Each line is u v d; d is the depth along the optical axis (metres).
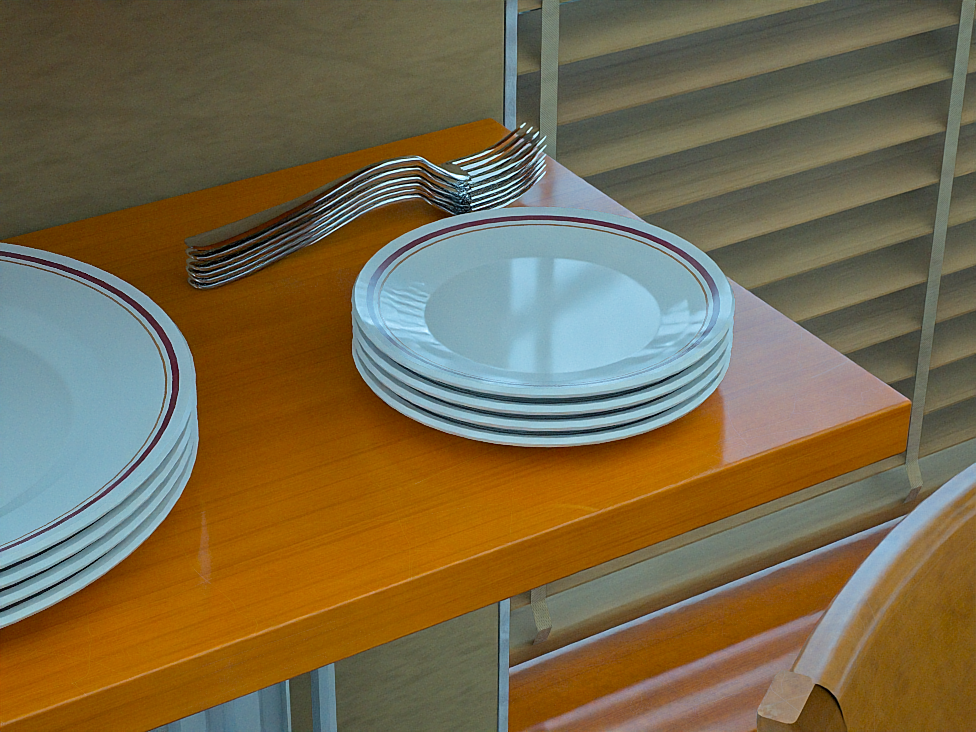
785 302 1.655
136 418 0.868
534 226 1.029
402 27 1.174
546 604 1.633
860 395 0.972
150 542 0.872
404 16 1.172
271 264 1.068
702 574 1.719
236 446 0.934
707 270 0.986
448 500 0.899
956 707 0.880
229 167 1.155
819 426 0.950
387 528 0.882
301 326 1.023
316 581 0.850
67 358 0.924
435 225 1.021
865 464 0.971
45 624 0.826
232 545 0.871
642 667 1.686
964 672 0.884
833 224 1.662
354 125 1.186
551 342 0.948
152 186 1.135
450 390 0.910
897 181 1.649
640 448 0.934
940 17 1.592
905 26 1.577
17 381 0.913
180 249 1.089
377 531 0.880
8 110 1.072
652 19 1.460
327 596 0.842
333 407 0.961
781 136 1.592
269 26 1.129
